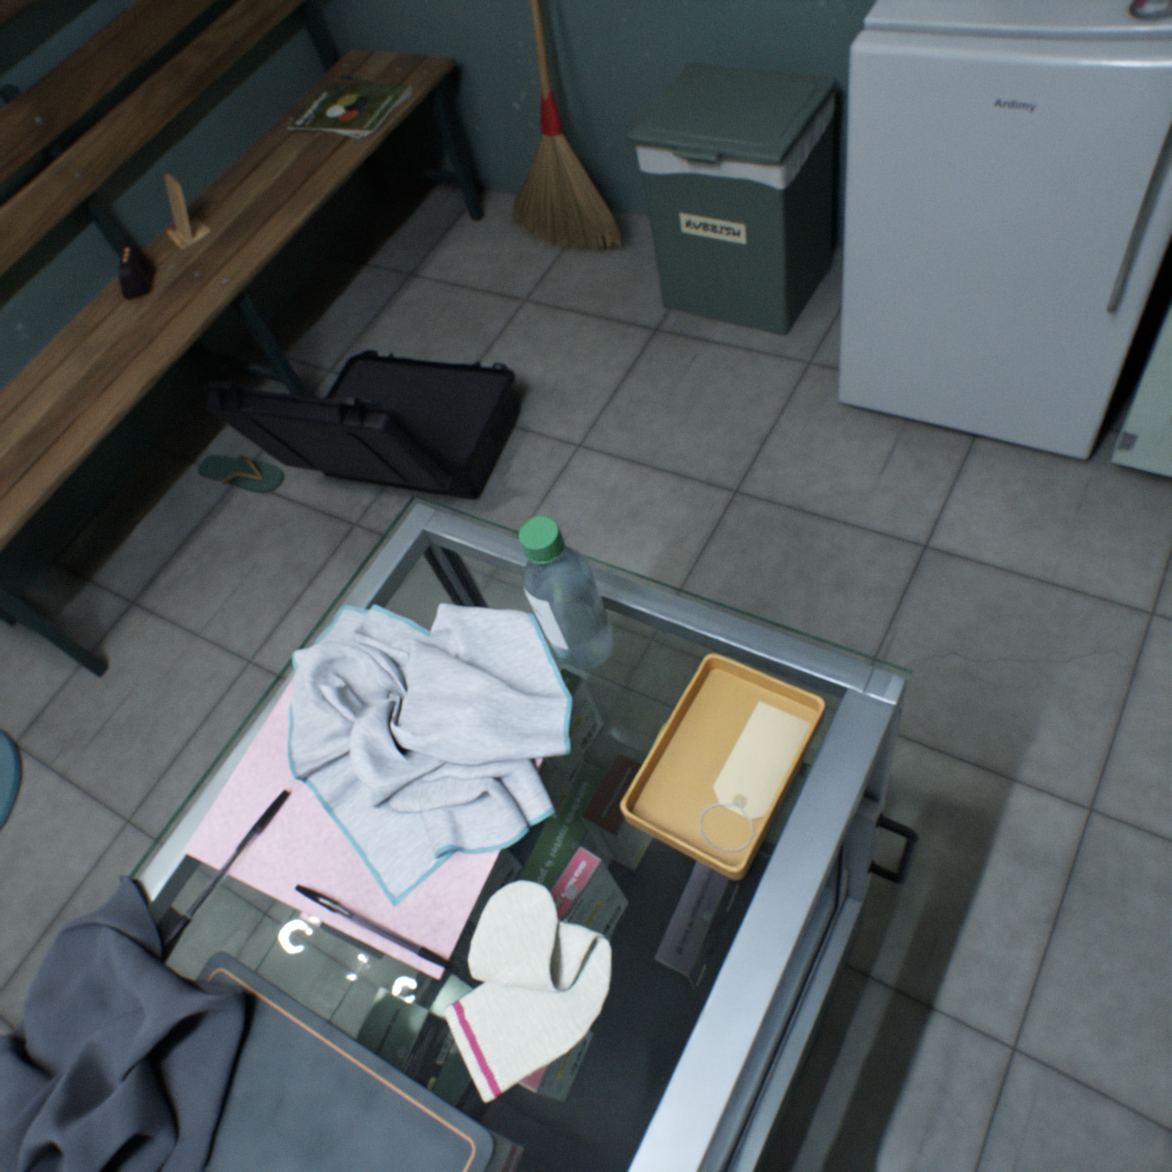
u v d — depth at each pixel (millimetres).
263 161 2334
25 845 1912
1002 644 1682
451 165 2809
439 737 735
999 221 1486
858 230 1634
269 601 2122
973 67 1315
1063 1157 1270
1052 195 1407
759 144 1839
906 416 1942
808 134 1892
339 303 2668
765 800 689
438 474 1941
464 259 2650
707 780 708
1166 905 1402
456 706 749
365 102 2345
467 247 2677
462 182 2628
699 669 736
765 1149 1174
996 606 1723
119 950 710
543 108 2271
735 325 2267
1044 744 1571
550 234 2623
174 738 1974
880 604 1777
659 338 2302
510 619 820
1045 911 1435
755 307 2186
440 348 2466
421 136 2773
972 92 1344
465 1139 613
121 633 2169
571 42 2248
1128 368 1944
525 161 2643
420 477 1946
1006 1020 1369
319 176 2224
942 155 1445
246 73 2367
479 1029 648
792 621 1799
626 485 2074
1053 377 1677
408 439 1810
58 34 1964
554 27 2237
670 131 1929
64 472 1848
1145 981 1356
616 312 2388
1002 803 1535
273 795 784
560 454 2168
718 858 675
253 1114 651
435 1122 623
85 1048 671
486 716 741
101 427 1890
